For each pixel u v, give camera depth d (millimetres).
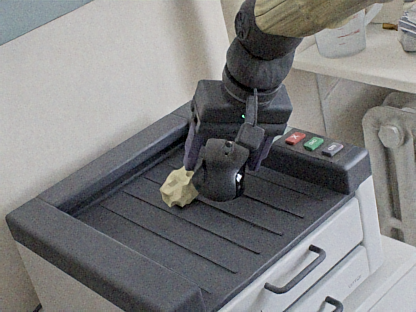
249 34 800
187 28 1244
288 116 905
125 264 866
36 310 1127
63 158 1136
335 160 954
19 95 1064
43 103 1093
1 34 1012
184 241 948
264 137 946
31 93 1076
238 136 825
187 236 956
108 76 1159
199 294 808
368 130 1430
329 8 689
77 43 1109
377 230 1016
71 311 1002
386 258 1066
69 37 1098
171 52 1232
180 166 1112
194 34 1257
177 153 1148
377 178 1478
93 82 1143
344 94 1567
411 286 1081
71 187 1048
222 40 1302
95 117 1159
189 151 938
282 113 899
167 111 1254
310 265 883
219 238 937
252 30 796
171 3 1210
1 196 1080
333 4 680
